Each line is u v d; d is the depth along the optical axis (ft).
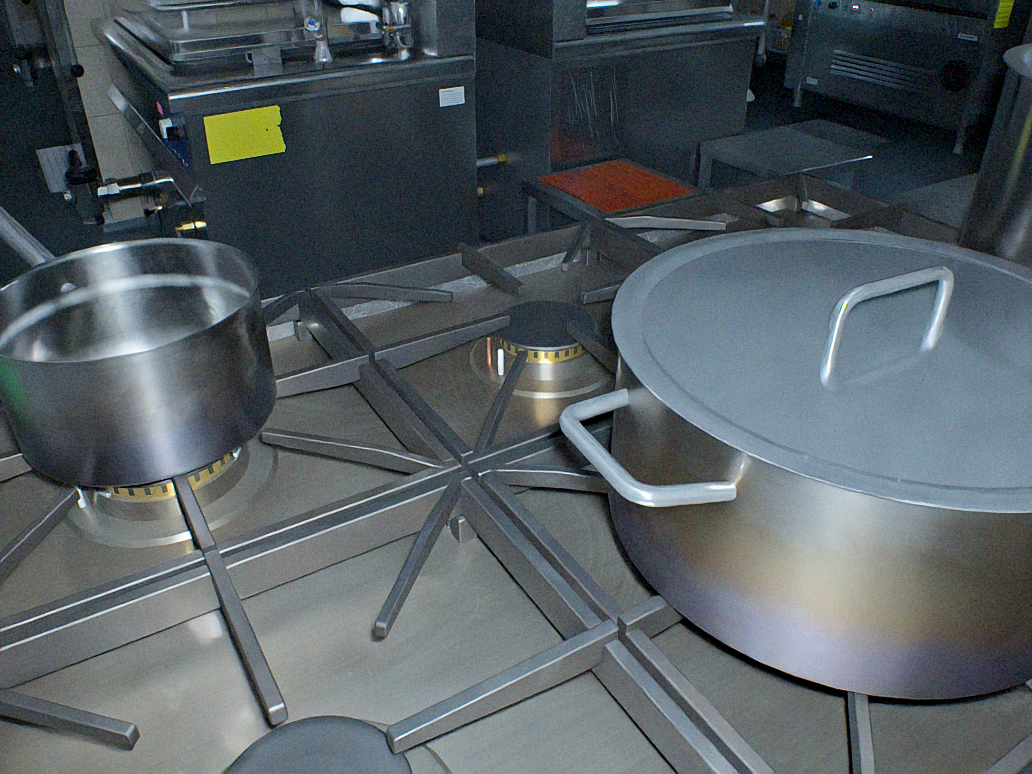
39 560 2.053
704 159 9.326
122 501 2.137
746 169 8.767
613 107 8.491
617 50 8.183
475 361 2.848
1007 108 2.146
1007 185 2.135
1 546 2.095
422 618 1.896
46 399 1.823
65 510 1.929
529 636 1.851
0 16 28.876
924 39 14.490
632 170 8.378
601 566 2.035
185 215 7.640
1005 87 2.186
